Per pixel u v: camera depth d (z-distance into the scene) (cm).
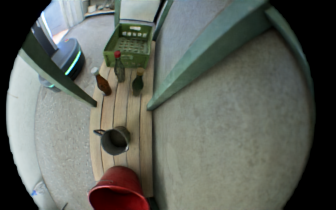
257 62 5.8
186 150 22.5
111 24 72.9
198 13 14.5
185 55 14.7
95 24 64.2
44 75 6.8
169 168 31.5
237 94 10.1
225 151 11.4
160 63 53.1
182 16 23.6
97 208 16.8
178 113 28.5
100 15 67.8
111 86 51.3
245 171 6.8
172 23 34.6
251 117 7.8
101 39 66.5
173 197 24.6
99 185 20.5
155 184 49.5
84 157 48.6
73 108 51.3
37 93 27.8
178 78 18.4
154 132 57.2
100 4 49.0
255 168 5.5
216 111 14.4
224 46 7.9
